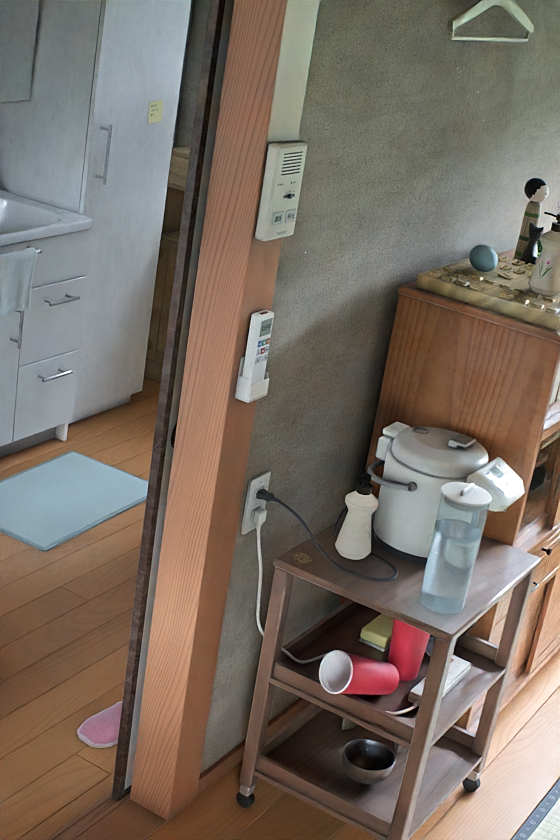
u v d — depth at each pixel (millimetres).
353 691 2559
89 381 4566
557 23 3162
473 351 2746
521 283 2851
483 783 3019
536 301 2726
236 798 2814
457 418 2807
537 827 2892
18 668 3173
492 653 2858
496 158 3107
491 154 3073
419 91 2643
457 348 2765
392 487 2600
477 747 2929
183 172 4840
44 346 4191
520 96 3110
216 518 2475
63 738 2941
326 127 2372
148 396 4993
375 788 2762
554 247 2744
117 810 2733
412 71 2588
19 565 3644
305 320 2550
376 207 2651
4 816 2661
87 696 3109
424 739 2496
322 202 2452
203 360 2372
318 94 2309
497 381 2734
